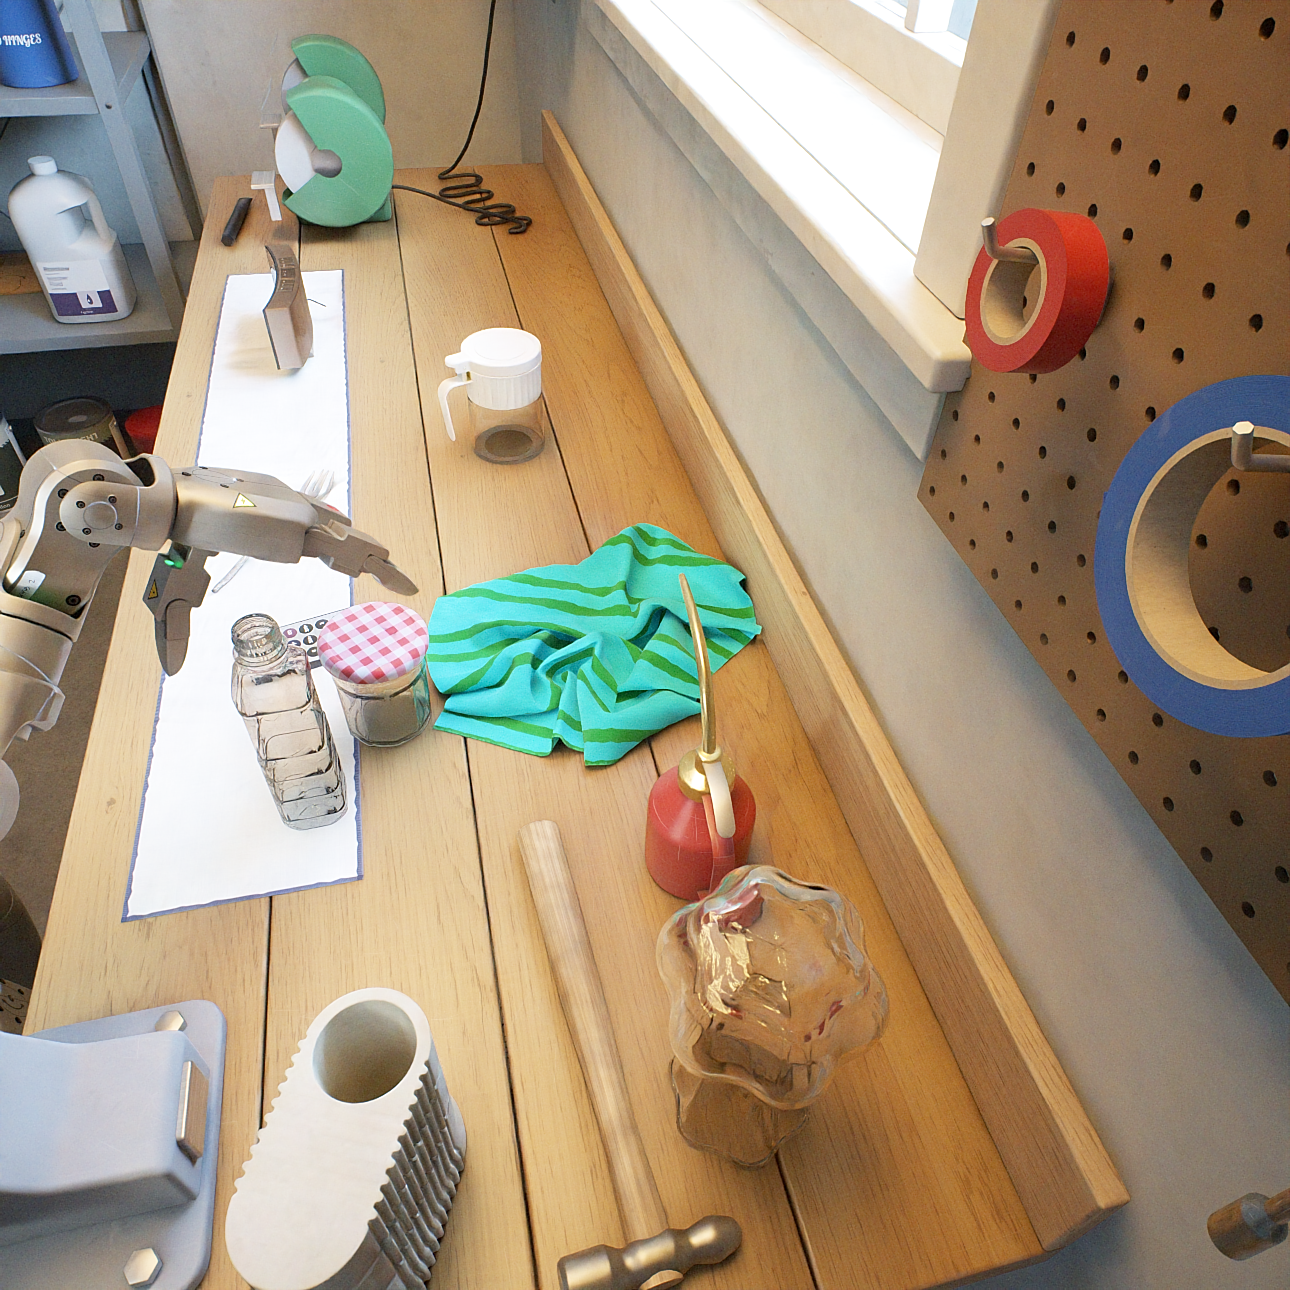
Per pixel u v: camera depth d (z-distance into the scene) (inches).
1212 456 12.31
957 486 20.68
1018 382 18.04
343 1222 16.18
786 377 32.17
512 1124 22.92
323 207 56.42
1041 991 22.02
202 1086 21.70
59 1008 24.49
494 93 85.87
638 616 34.07
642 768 30.72
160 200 85.58
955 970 23.64
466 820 29.03
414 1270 19.94
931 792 26.03
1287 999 13.83
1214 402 11.73
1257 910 14.15
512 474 42.06
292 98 52.23
